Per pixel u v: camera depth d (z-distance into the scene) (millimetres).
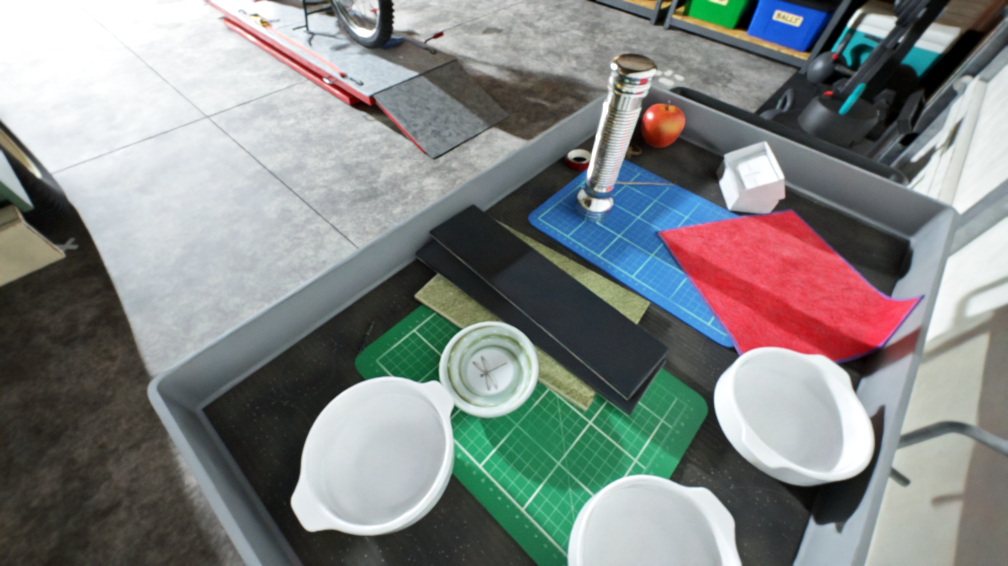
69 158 1876
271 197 1760
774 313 461
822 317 460
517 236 490
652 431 373
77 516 1009
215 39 2704
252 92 2299
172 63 2477
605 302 433
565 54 2755
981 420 457
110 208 1683
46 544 972
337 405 327
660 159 643
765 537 326
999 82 1234
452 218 505
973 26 2374
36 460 1084
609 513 317
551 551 313
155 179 1806
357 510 312
